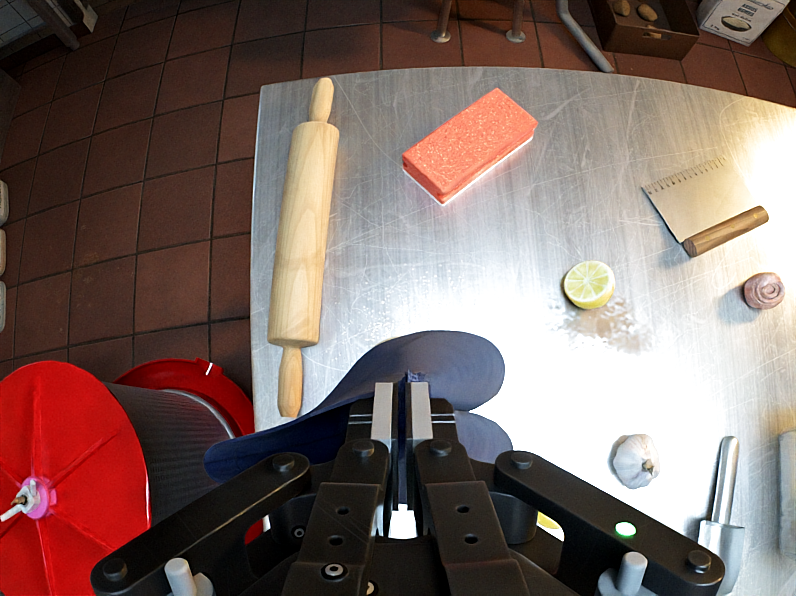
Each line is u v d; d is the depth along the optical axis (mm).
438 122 633
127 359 1475
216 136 1464
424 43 1495
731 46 1565
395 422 153
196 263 1480
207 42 1439
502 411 652
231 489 122
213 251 1482
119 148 1437
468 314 645
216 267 1485
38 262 1433
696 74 1559
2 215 1369
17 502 607
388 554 109
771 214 667
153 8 1407
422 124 631
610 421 661
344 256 632
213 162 1468
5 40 1164
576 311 653
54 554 678
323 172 580
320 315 633
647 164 653
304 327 584
